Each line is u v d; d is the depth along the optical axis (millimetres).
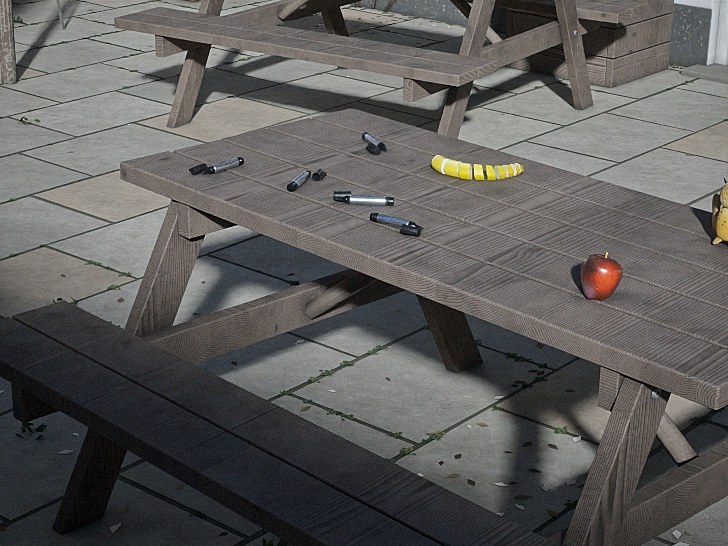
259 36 6087
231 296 4804
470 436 3958
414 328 4595
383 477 2804
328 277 3828
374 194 3369
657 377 2576
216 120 6642
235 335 3624
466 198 3353
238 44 6056
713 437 3975
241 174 3486
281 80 7293
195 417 3014
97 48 7835
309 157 3613
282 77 7346
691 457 3020
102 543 3450
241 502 2738
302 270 5020
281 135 3777
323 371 4306
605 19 6634
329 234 3128
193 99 6587
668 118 6789
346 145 3707
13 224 5382
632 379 2645
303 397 4152
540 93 7151
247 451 2888
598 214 3269
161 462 2895
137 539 3468
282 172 3503
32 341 3336
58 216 5467
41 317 3458
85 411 3049
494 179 3473
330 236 3117
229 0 8996
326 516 2672
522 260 3009
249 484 2772
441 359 4394
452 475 3762
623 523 2788
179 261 3499
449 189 3409
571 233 3157
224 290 4849
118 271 4990
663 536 3517
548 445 3919
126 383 3150
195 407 3054
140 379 3169
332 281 3804
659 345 2642
